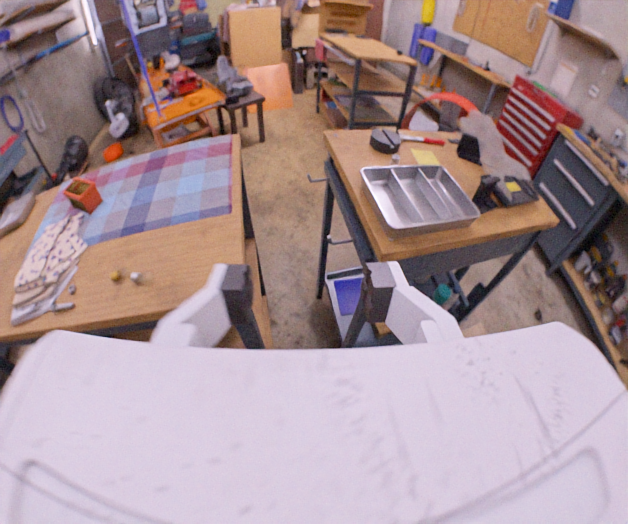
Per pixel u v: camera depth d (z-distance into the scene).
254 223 1.639
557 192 1.290
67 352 0.051
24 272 0.310
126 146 2.312
